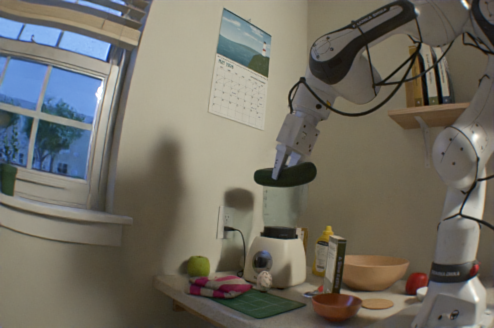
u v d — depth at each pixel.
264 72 1.282
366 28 0.507
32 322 0.527
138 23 0.885
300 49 1.486
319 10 1.504
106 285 0.774
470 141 0.403
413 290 0.758
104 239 0.776
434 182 0.989
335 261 0.711
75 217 0.694
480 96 0.436
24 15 0.552
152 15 0.918
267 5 1.328
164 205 0.939
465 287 0.390
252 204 1.206
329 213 1.291
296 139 0.653
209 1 1.089
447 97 0.834
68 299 0.670
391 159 1.133
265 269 0.911
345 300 0.674
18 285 0.528
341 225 1.239
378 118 1.199
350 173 1.253
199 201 1.033
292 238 0.971
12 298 0.498
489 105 0.410
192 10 1.033
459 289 0.397
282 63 1.377
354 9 1.346
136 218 0.868
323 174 1.346
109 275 0.786
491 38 0.359
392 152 1.134
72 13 0.706
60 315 0.627
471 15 0.404
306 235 1.259
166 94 0.959
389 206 1.106
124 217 0.799
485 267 0.724
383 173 1.148
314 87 0.656
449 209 0.509
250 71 1.224
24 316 0.512
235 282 0.806
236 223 1.144
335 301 0.682
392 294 0.805
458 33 0.465
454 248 0.440
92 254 0.757
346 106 1.317
